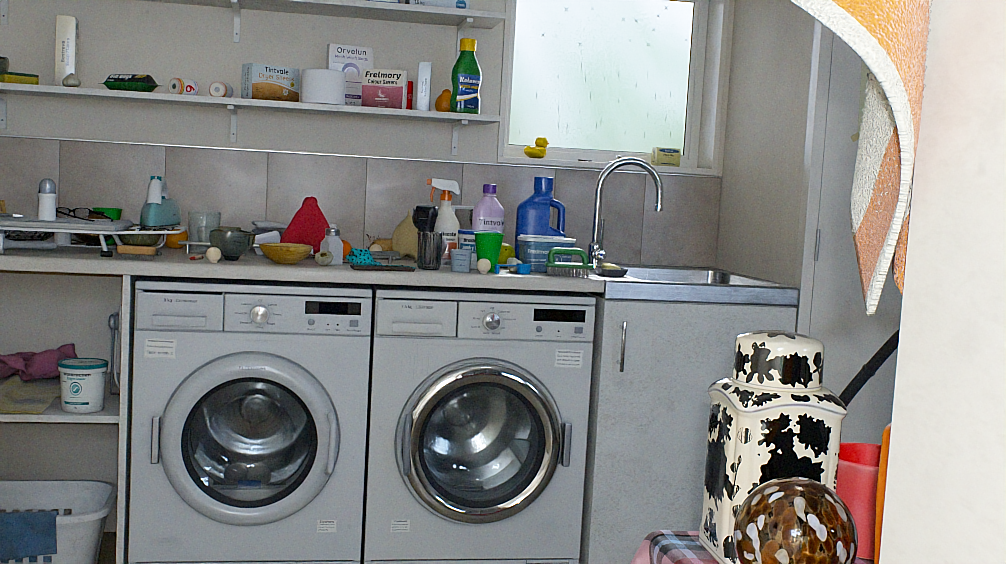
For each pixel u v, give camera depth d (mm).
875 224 728
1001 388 586
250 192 3421
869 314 724
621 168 3625
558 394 3035
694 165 3812
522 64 3698
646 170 3336
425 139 3512
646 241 3667
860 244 755
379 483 2970
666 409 3060
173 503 2877
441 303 2948
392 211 3507
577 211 3615
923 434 657
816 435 1016
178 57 3353
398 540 2995
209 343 2853
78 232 2828
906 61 620
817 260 3087
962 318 623
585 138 3762
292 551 2946
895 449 686
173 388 2847
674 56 3790
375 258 3258
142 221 2921
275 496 2896
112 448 3433
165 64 3348
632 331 3020
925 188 664
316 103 3195
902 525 675
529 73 3705
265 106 3175
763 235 3356
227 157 3399
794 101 3181
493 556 3048
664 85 3794
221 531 2906
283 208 3444
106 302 3386
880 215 717
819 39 3039
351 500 2961
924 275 662
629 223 3651
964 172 626
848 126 3076
